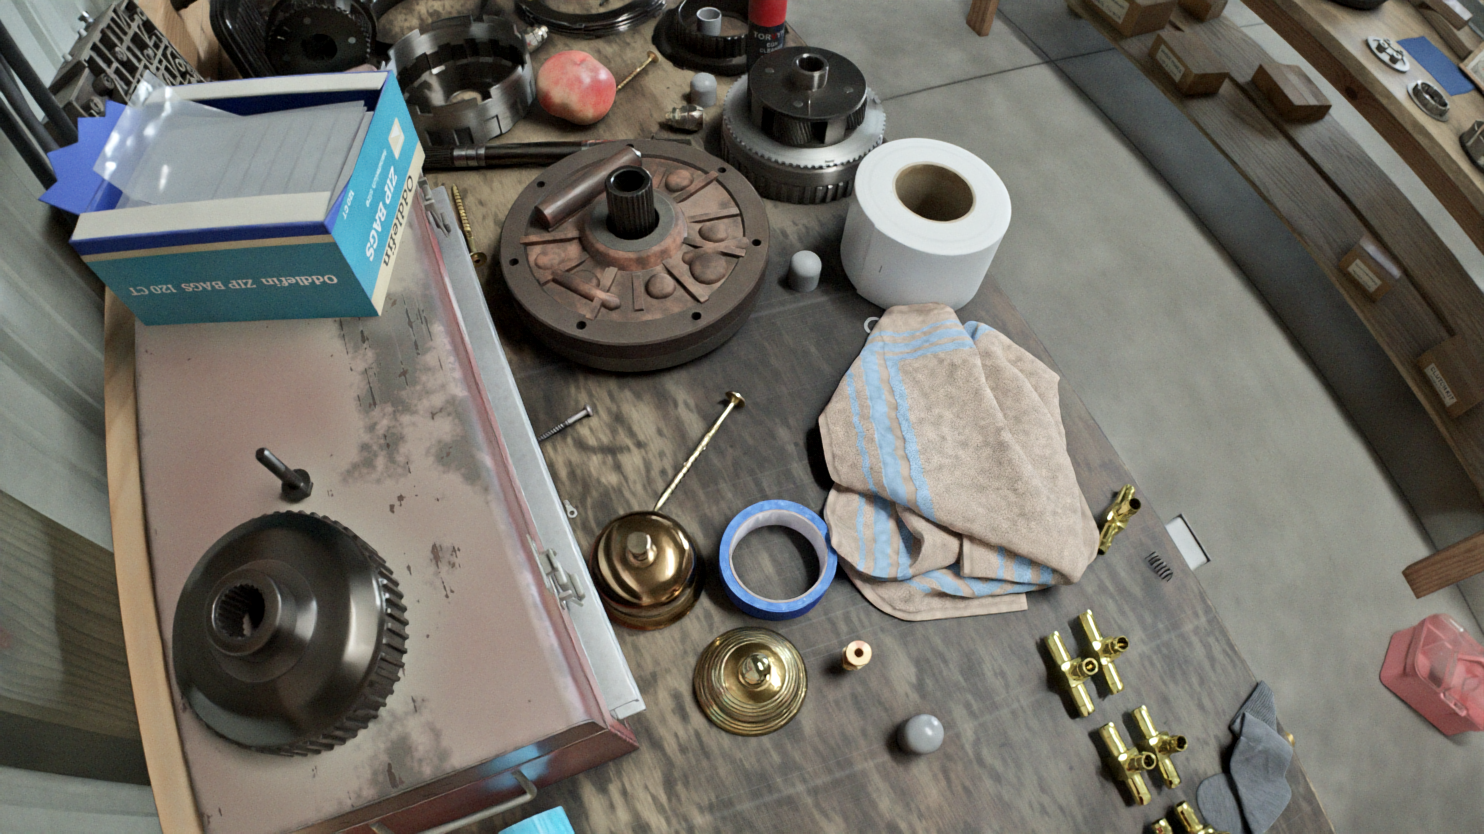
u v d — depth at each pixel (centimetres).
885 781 58.2
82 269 67.4
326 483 39.1
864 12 248.2
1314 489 171.6
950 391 69.9
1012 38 246.3
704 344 72.0
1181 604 65.1
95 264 37.4
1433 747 140.3
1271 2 139.1
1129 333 190.5
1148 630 64.0
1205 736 59.6
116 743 38.9
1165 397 182.1
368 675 31.9
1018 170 215.4
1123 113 231.4
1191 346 189.7
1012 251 201.0
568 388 73.3
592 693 40.6
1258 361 188.6
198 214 36.2
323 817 31.4
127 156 39.7
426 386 41.9
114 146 38.9
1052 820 56.6
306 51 88.6
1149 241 205.7
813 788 57.8
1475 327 172.6
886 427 67.8
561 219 73.8
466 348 50.5
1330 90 252.0
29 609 33.8
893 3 251.8
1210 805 56.5
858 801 57.4
